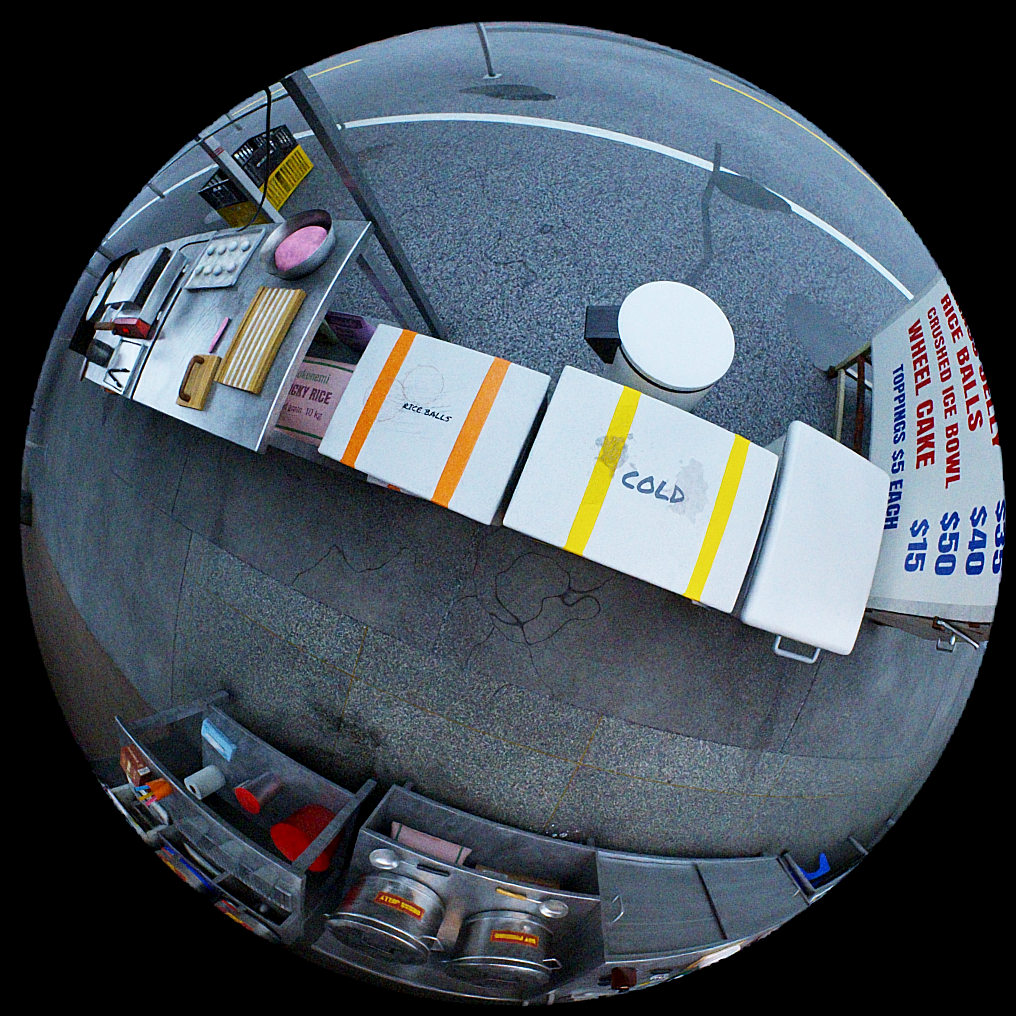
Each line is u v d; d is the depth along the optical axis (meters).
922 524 0.724
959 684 1.219
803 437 0.893
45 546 1.952
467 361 1.013
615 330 0.999
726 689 1.458
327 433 1.030
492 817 1.492
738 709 1.445
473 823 1.372
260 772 1.388
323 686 1.592
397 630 1.583
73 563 1.839
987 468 0.398
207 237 0.956
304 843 1.242
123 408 1.845
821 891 0.671
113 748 1.716
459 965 0.669
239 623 1.647
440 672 1.558
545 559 1.558
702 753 1.443
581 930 0.914
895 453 0.914
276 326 0.848
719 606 0.901
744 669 1.457
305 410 1.371
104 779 0.687
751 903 0.852
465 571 1.578
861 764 1.326
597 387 0.961
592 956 0.695
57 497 1.933
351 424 1.026
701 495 0.924
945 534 0.604
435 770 1.529
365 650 1.588
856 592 0.849
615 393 0.957
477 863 1.353
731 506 0.914
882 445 0.997
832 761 1.359
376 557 1.611
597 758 1.481
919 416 0.782
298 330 0.869
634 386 1.097
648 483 0.937
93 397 1.924
